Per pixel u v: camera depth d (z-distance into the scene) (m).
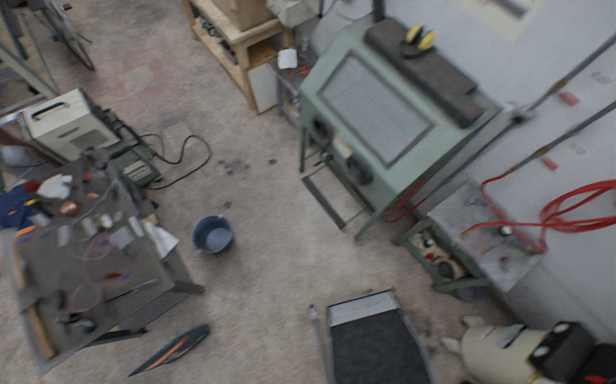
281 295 2.243
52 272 1.469
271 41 3.047
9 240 1.534
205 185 2.631
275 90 2.877
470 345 1.826
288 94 3.031
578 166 1.206
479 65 1.320
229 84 3.154
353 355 1.456
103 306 1.407
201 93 3.093
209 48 3.106
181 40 3.434
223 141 2.838
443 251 2.215
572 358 1.221
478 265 1.530
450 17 1.310
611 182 1.055
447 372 2.047
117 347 2.073
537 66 1.129
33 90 2.842
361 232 2.197
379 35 1.384
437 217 1.637
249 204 2.561
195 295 2.231
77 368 2.014
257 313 2.186
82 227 1.572
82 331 1.309
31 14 3.578
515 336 1.529
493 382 1.649
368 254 2.393
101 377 1.994
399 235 2.467
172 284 1.456
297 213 2.534
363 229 2.120
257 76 2.620
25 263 1.485
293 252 2.387
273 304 2.215
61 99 1.815
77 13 3.603
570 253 1.464
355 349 1.467
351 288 2.276
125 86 3.113
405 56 1.300
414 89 1.334
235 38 2.174
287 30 2.461
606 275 1.368
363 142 1.476
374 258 2.379
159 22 3.562
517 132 1.345
